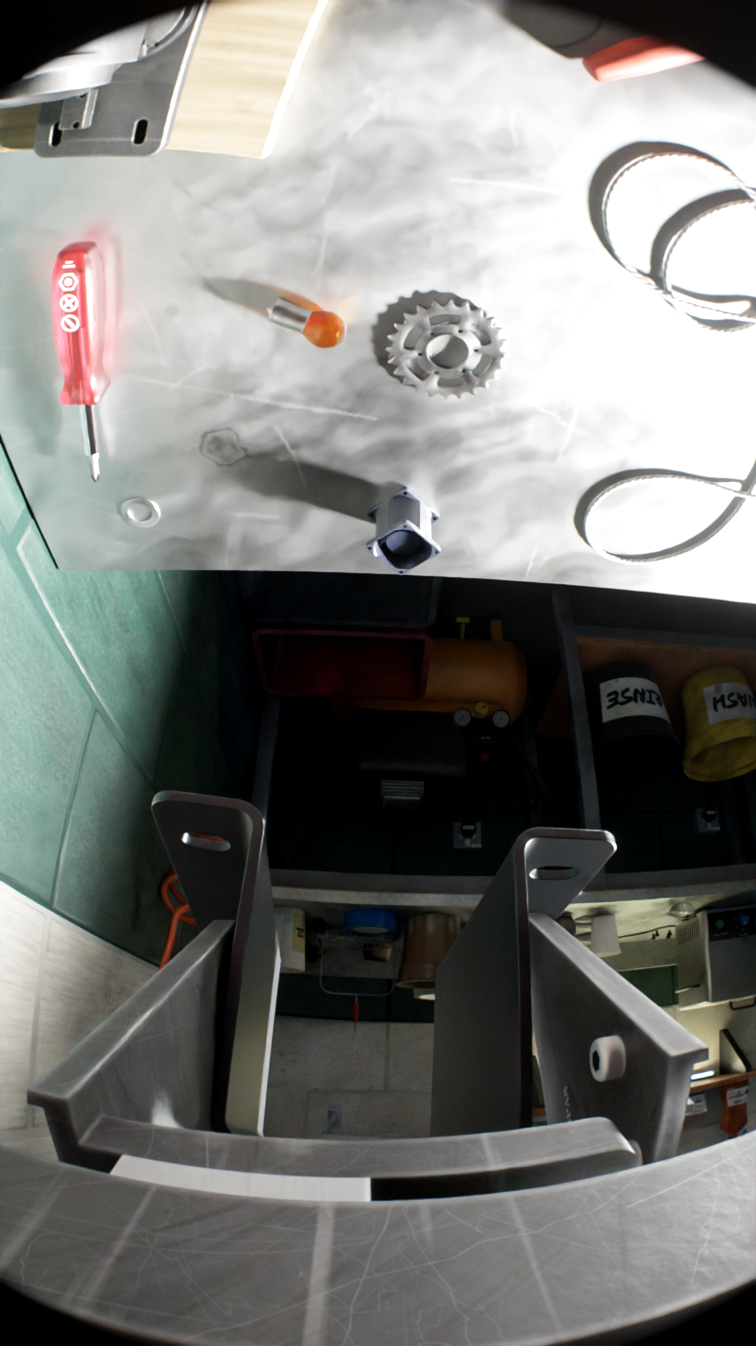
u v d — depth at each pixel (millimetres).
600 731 1669
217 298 316
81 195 242
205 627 1059
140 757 767
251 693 1490
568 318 320
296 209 268
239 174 246
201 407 384
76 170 227
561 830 131
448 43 175
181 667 935
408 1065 1624
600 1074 64
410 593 1361
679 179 226
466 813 2056
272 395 378
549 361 347
